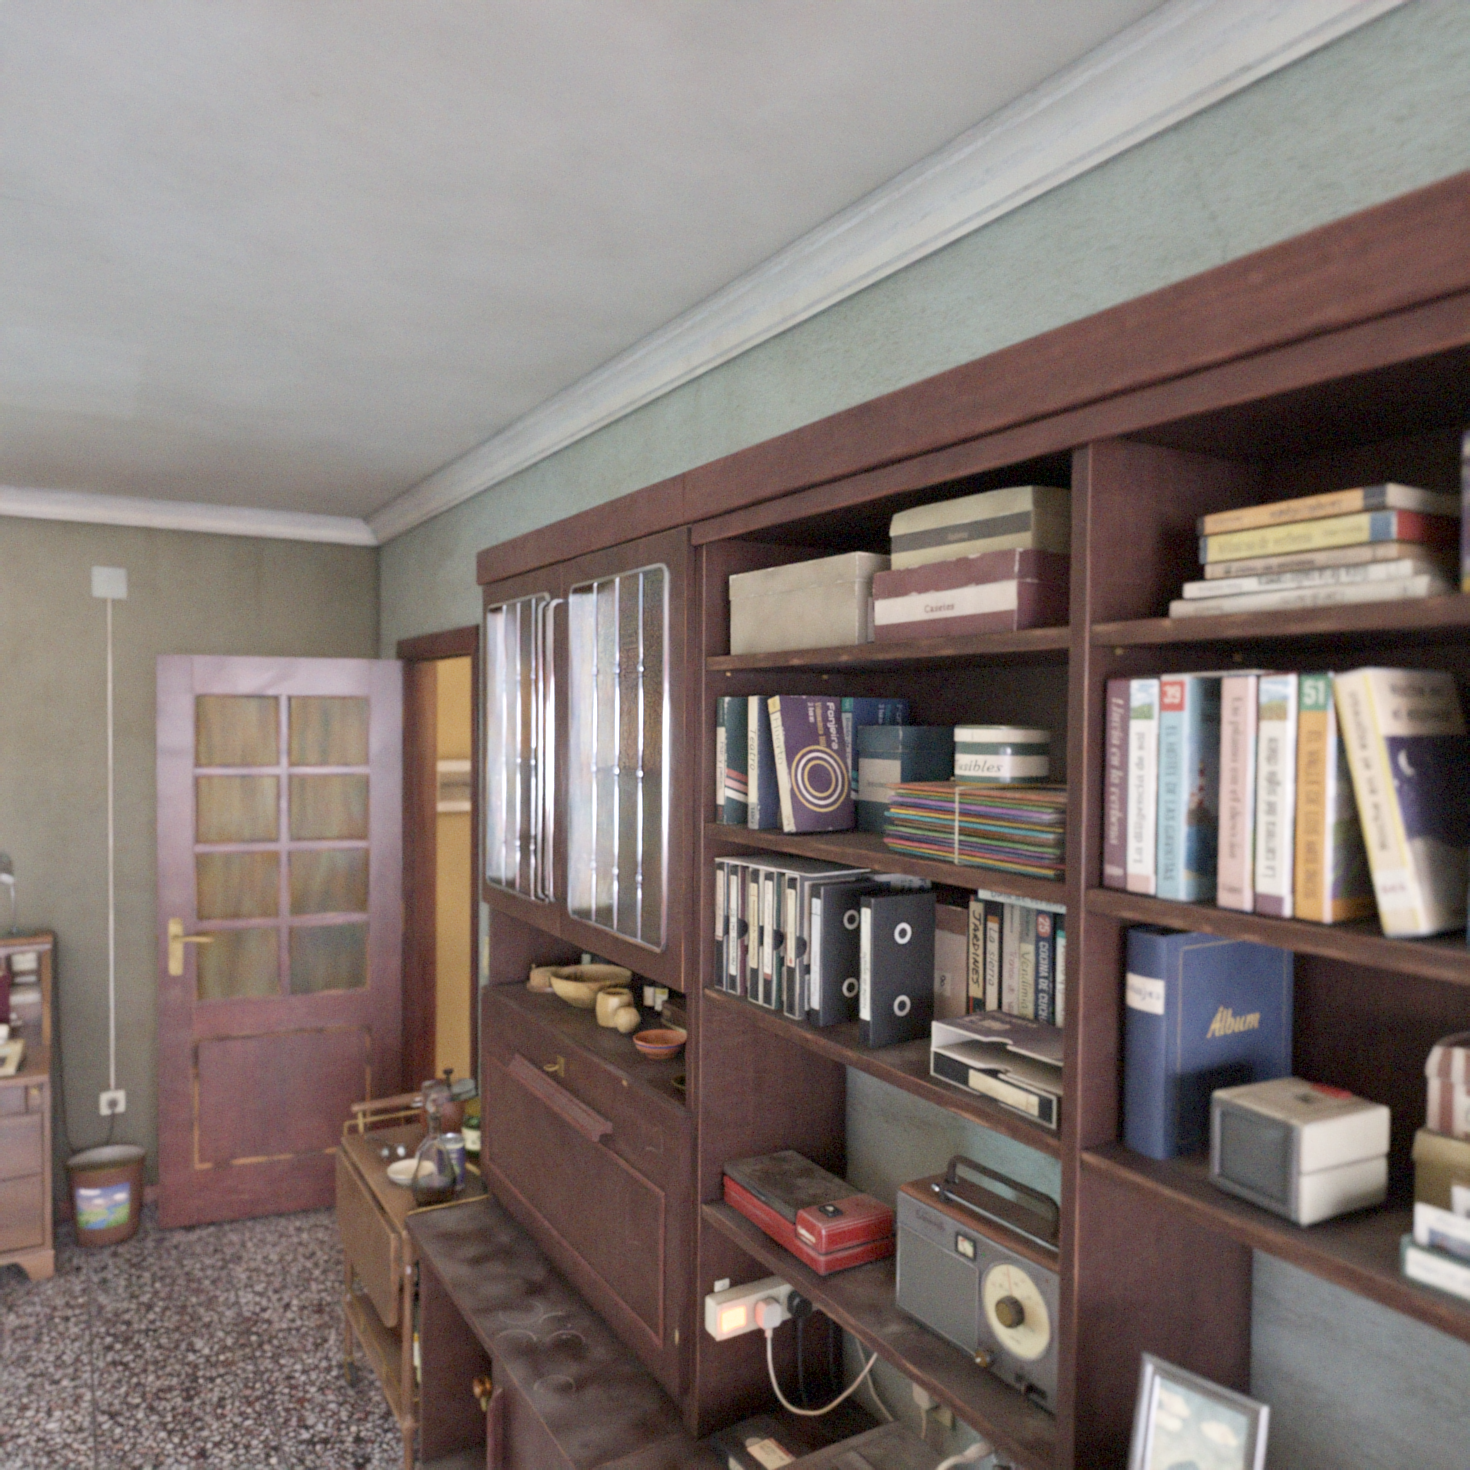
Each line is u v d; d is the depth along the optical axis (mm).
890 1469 1491
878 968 1411
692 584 1718
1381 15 1097
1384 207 799
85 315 2201
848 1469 1483
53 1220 3872
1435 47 1060
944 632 1284
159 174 1622
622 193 1669
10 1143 3598
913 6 1225
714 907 1724
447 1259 2310
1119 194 1377
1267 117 1208
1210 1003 1086
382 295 2083
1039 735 1272
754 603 1633
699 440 2285
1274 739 921
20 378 2621
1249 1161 952
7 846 3970
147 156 1570
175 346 2383
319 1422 2927
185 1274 3693
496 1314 2100
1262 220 1213
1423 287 776
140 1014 4197
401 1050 4268
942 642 1246
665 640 1756
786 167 1585
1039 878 1143
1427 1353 1074
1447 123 1051
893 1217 1550
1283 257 865
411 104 1431
